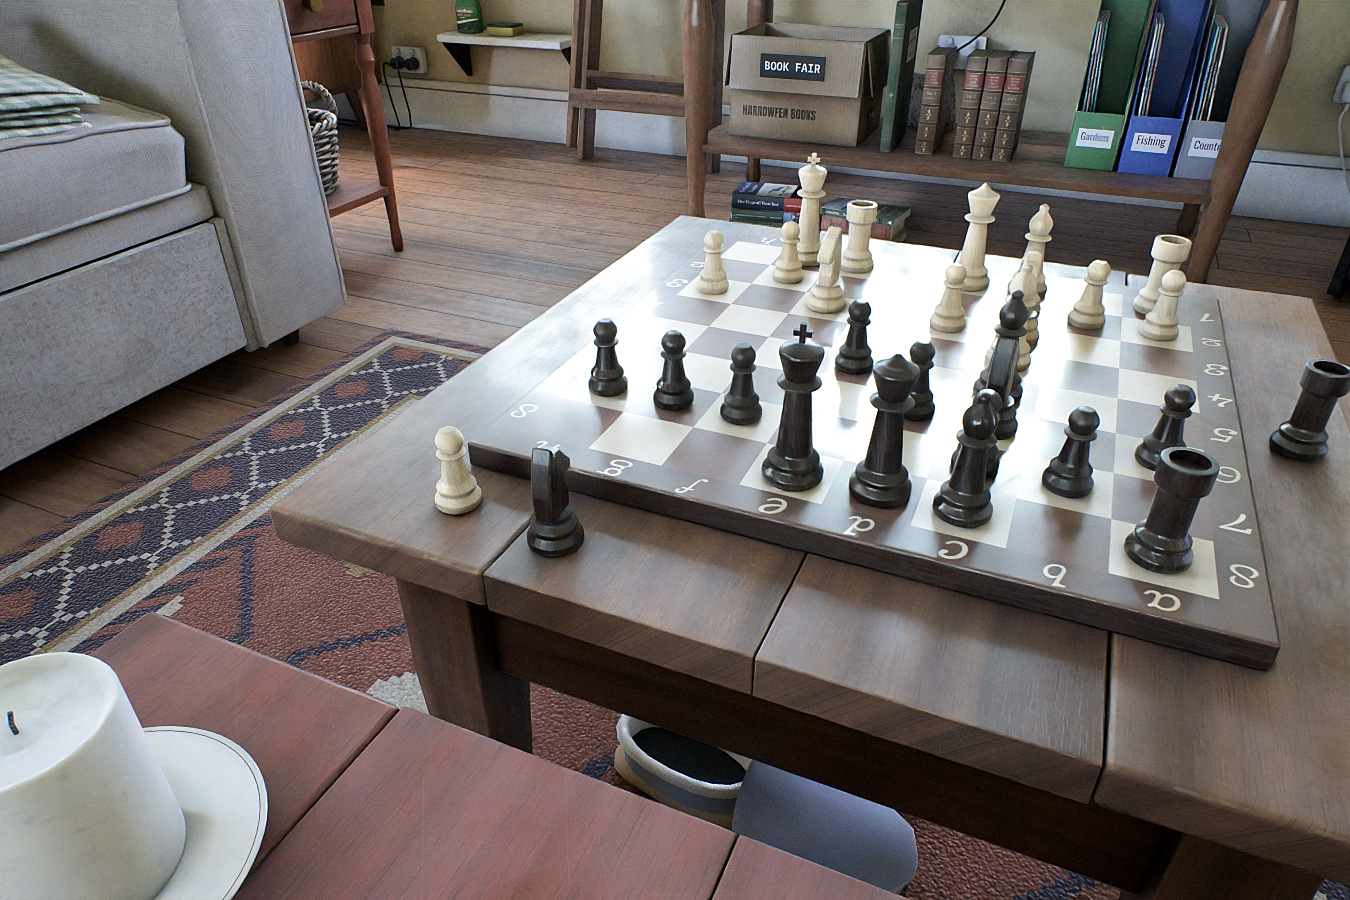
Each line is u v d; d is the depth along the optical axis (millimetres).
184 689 396
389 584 1057
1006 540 429
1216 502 455
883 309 665
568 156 2776
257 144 1378
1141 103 1802
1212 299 678
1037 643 393
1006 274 724
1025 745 348
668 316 656
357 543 465
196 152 1322
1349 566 436
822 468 472
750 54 2022
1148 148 1811
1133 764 338
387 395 1453
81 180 1149
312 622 1003
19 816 258
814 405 542
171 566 1087
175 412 1421
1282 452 518
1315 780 332
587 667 527
